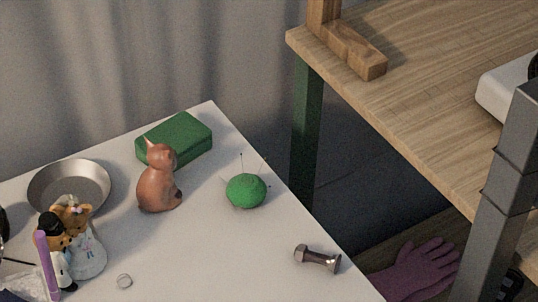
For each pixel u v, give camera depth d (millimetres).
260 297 1021
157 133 1170
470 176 1061
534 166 832
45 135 1231
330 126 1624
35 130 1214
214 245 1075
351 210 1877
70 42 1151
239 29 1322
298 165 1437
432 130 1118
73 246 1006
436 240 1838
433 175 1067
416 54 1230
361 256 1816
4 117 1167
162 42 1248
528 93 781
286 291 1028
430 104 1154
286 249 1073
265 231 1093
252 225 1099
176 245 1073
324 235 1090
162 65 1278
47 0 1087
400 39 1254
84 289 1023
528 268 971
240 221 1104
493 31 1273
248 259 1060
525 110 789
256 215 1111
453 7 1314
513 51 1240
